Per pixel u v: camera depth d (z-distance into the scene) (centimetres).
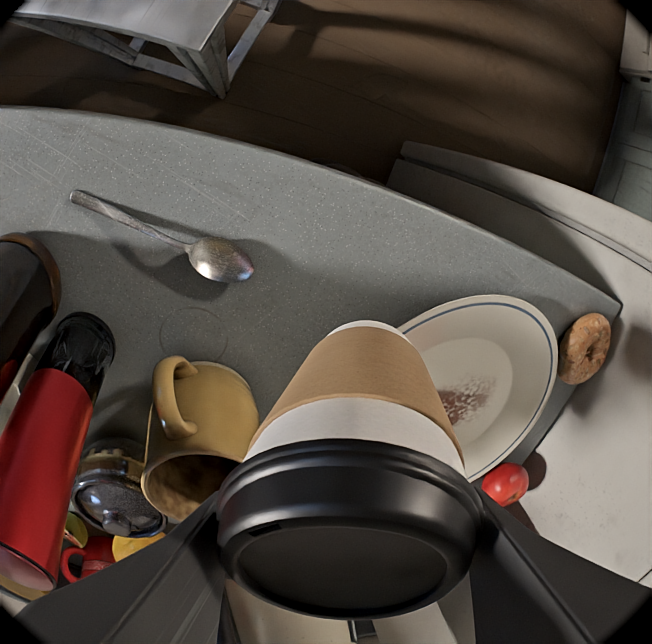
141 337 27.7
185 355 29.2
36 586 10.5
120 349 27.8
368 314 30.9
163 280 26.2
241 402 27.1
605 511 34.0
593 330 34.9
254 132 103.9
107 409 30.0
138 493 25.8
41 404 16.8
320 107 104.1
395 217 27.6
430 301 31.6
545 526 42.1
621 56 99.8
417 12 92.6
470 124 114.4
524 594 5.5
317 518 6.4
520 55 103.5
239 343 29.7
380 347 12.8
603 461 37.2
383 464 7.1
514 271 32.1
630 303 38.6
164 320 27.5
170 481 26.0
